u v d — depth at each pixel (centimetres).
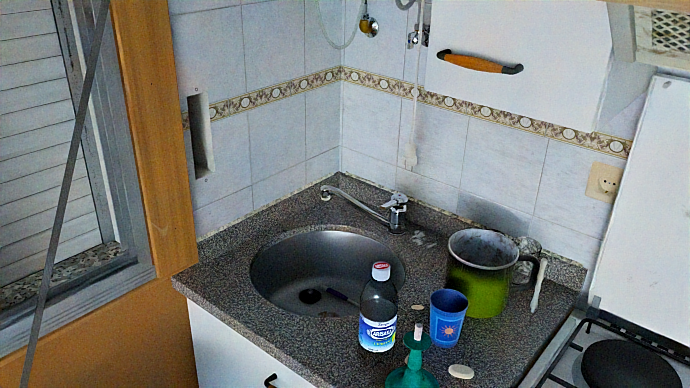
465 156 140.5
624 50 75.2
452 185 146.2
